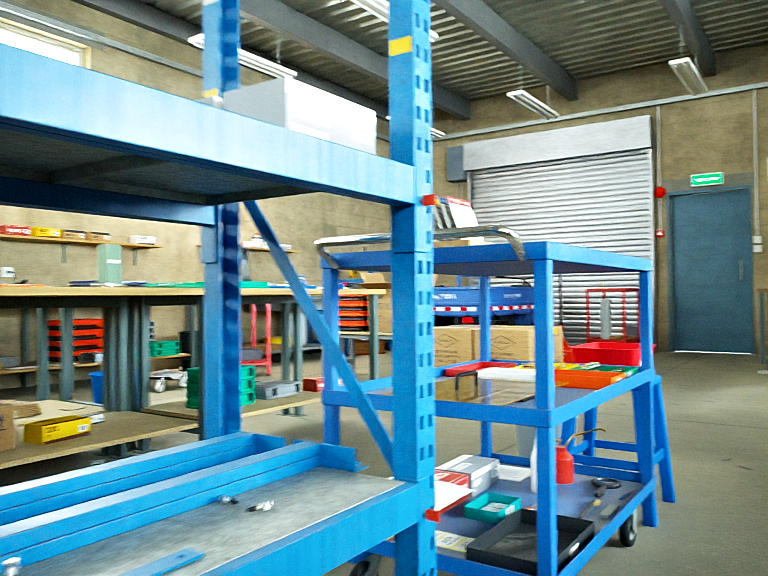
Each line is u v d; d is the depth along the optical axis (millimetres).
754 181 8111
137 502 846
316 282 9106
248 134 747
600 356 2256
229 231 1363
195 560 740
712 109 8388
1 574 708
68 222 6161
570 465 2045
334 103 933
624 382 1736
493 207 10047
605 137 8938
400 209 1060
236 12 1359
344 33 7613
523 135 9600
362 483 1040
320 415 4219
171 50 7168
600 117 9179
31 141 844
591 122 9249
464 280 10339
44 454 2294
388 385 1846
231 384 1355
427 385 1072
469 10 6564
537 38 7819
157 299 3341
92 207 1092
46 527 748
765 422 3844
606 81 9138
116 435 2602
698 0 6850
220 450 1168
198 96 7463
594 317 9130
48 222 6004
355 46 7837
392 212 1074
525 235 9743
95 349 5932
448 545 1538
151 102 641
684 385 5433
